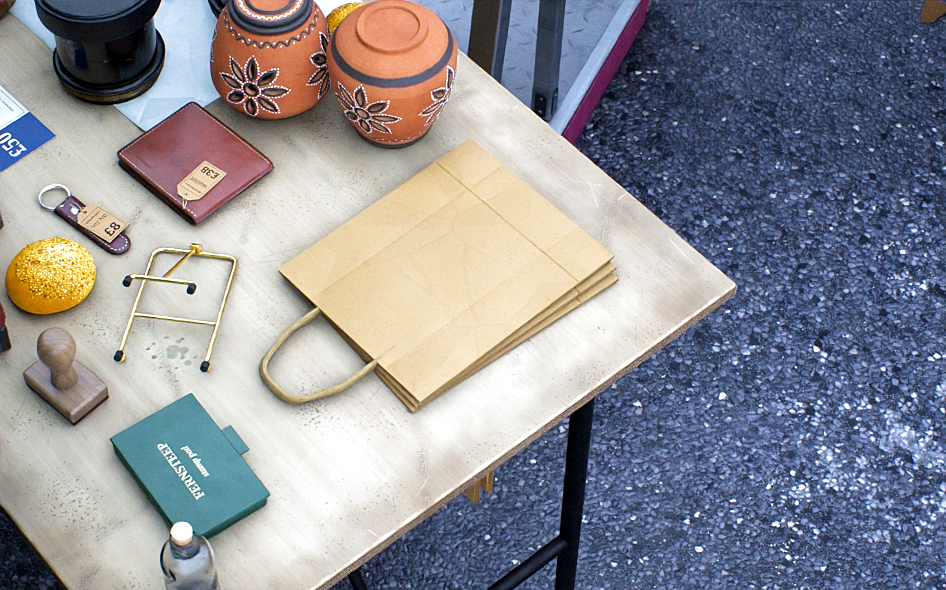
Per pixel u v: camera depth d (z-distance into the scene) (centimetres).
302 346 150.4
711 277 156.2
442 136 165.3
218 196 158.3
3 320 146.0
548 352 150.8
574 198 161.2
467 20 261.4
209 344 148.6
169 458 141.4
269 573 137.3
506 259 154.5
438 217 157.1
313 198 160.3
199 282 154.2
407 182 159.5
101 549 138.0
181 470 140.8
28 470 142.1
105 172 161.5
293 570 137.5
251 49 157.5
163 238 157.0
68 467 142.4
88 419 145.3
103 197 159.7
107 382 147.6
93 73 163.0
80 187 160.3
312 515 140.5
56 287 149.7
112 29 157.8
